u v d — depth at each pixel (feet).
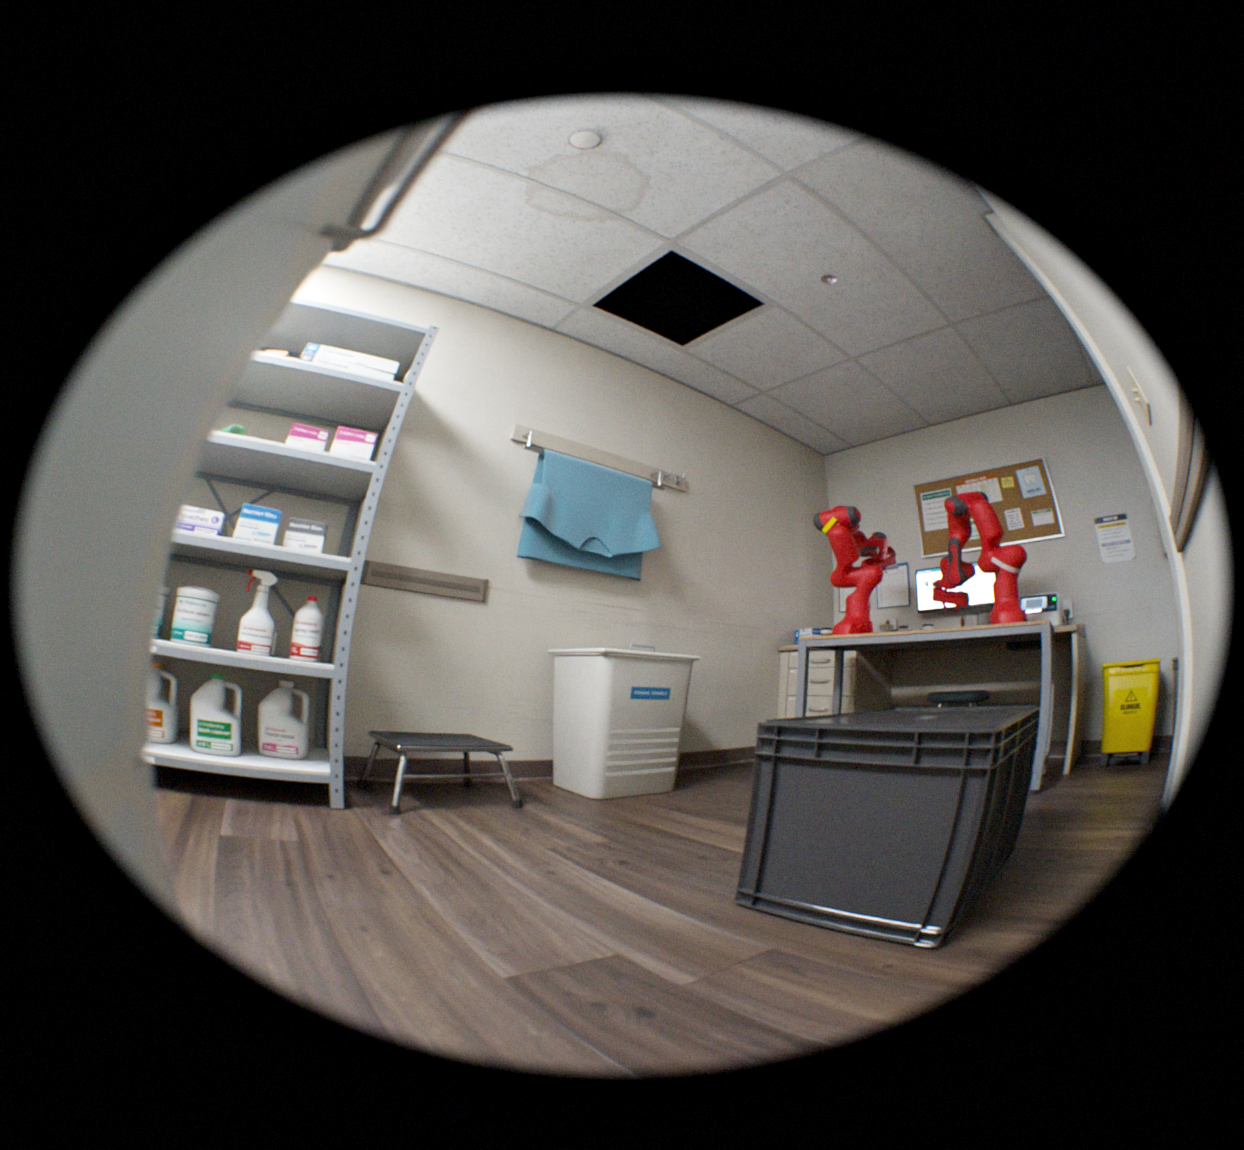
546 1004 1.297
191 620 3.410
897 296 5.681
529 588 6.695
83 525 0.258
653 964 1.712
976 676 7.583
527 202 4.486
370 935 1.665
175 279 0.221
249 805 3.185
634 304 6.761
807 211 4.308
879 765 2.172
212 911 1.378
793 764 2.533
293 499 5.060
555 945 1.877
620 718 5.635
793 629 9.801
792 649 9.148
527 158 3.648
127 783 0.394
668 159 3.666
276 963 1.150
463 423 6.453
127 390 0.255
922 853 1.833
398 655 5.567
